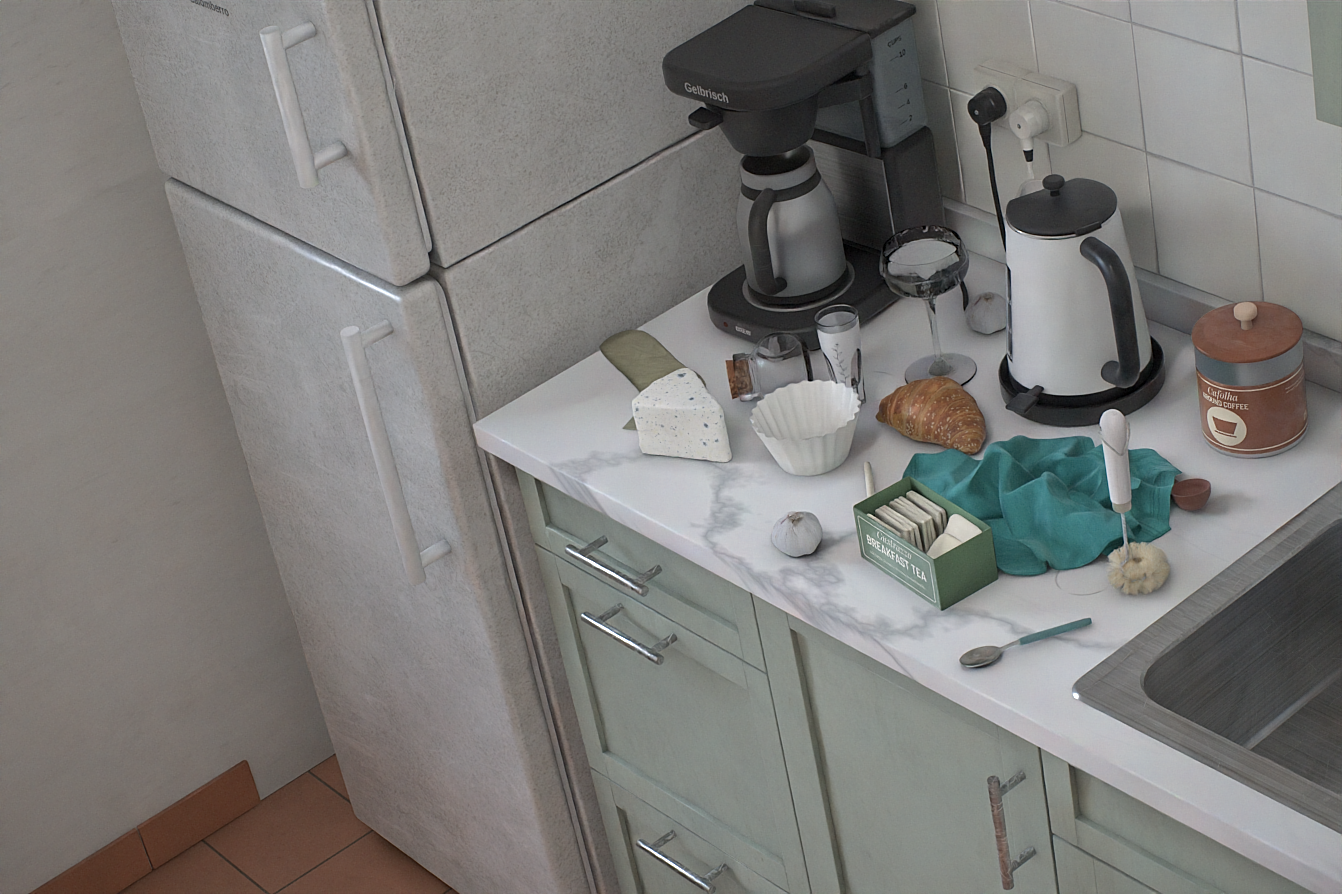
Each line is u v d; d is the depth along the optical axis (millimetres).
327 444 3490
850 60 3093
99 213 3715
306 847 4086
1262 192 2919
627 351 3280
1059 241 2898
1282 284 2960
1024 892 2799
